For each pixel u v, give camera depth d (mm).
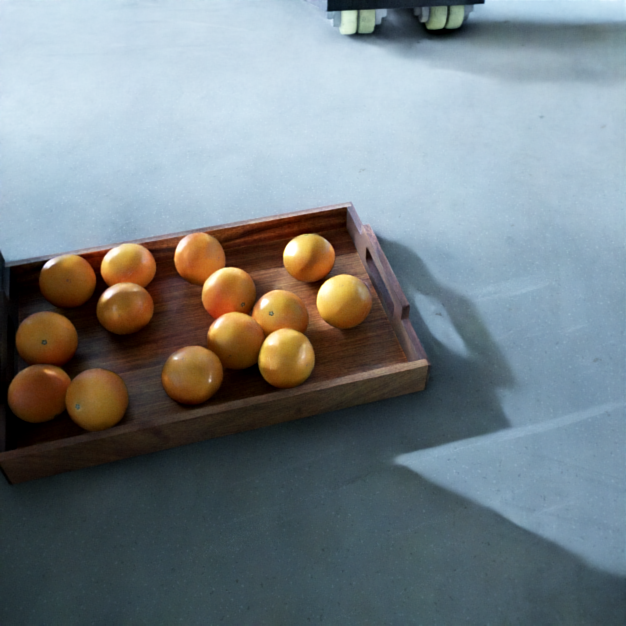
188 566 666
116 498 713
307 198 1038
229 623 631
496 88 1246
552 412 783
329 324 837
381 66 1299
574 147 1124
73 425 762
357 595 647
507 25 1407
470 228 992
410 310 887
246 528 691
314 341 842
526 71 1285
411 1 1304
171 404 781
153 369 814
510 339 854
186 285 905
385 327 856
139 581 656
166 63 1308
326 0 1288
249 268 926
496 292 908
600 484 723
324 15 1439
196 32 1390
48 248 966
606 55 1325
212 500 712
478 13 1443
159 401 783
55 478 729
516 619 633
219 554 674
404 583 655
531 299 899
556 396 797
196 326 858
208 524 694
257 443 757
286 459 743
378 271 934
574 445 754
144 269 863
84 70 1291
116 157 1109
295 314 803
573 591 649
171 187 1057
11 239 979
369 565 666
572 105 1208
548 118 1181
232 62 1310
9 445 718
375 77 1272
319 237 883
